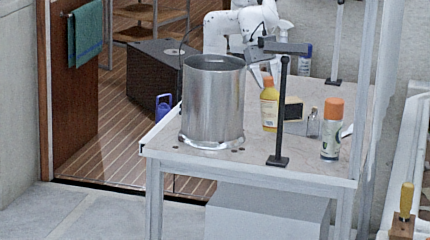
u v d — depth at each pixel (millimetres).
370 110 3047
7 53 3916
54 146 4476
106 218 4037
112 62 6423
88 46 4567
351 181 2473
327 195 2517
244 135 2734
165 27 7483
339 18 3236
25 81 4126
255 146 2678
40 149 4336
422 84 3671
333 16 3749
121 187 4366
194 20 7769
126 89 5646
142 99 5480
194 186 4417
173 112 2947
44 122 4281
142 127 5178
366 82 2370
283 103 2491
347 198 2504
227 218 2981
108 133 5061
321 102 3106
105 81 5985
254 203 3015
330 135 2555
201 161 2584
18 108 4092
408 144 3046
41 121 4284
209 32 2905
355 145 2443
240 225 2976
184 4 8363
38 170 4392
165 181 4459
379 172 3917
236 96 2621
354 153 2447
